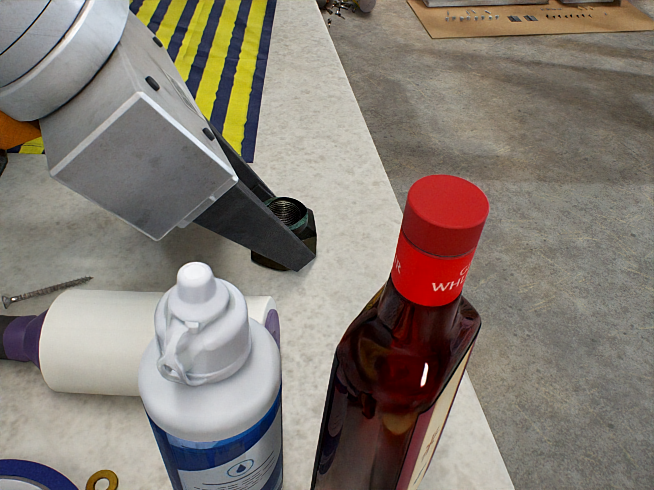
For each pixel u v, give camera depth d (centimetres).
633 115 193.0
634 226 152.8
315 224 38.9
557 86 204.6
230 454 18.9
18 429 27.6
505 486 26.8
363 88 196.9
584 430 109.9
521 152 174.5
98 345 25.9
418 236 13.9
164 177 22.0
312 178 42.5
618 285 137.2
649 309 132.4
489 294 133.2
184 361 16.6
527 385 116.4
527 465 104.4
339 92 51.4
